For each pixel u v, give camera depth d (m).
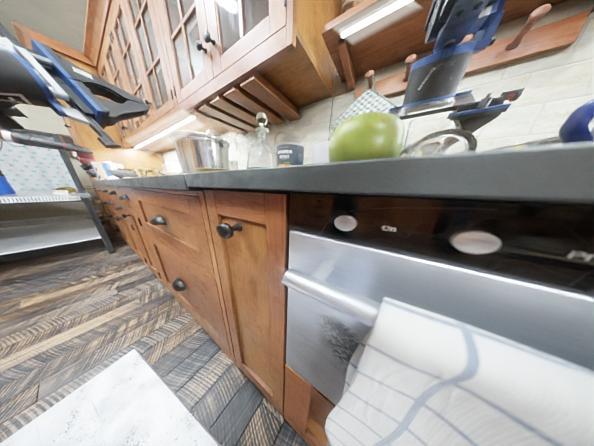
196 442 0.174
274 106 0.618
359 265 0.136
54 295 0.839
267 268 0.234
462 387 0.067
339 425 0.131
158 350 0.573
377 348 0.083
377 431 0.108
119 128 1.448
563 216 0.071
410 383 0.082
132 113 0.221
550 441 0.053
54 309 0.747
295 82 0.543
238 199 0.213
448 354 0.066
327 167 0.104
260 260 0.238
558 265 0.075
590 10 0.306
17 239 1.208
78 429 0.181
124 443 0.172
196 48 0.518
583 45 0.327
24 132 1.495
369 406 0.104
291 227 0.170
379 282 0.130
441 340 0.069
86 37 1.082
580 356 0.080
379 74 0.531
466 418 0.070
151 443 0.173
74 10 1.335
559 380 0.054
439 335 0.071
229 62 0.491
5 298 0.810
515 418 0.058
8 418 0.401
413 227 0.105
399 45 0.436
